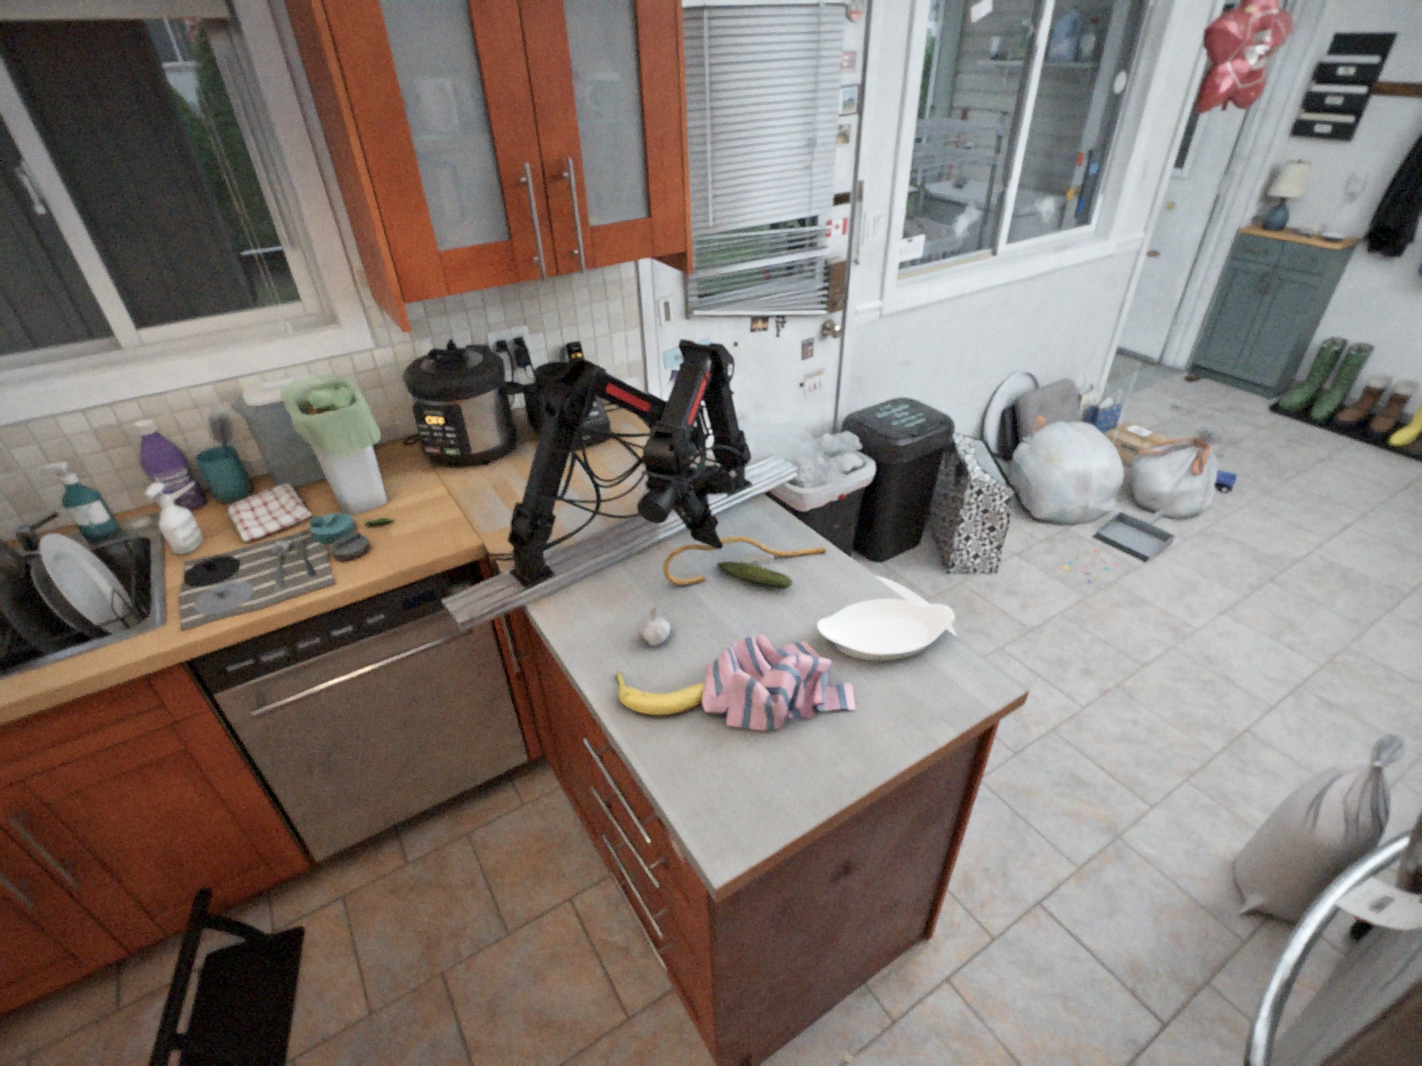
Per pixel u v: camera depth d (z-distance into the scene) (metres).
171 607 1.511
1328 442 3.808
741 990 1.332
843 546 2.901
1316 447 3.769
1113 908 1.868
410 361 2.018
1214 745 2.271
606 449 2.023
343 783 1.837
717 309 2.433
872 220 2.653
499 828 2.102
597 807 1.686
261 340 1.832
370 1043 1.663
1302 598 2.819
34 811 1.449
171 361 1.730
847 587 1.507
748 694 1.192
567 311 2.192
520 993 1.741
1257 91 2.642
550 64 1.556
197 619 1.473
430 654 1.790
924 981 1.739
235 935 1.708
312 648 1.610
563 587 1.532
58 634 1.546
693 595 1.499
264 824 1.758
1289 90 3.713
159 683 1.460
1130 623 2.731
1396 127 3.573
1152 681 2.494
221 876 1.773
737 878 1.008
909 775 1.160
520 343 2.119
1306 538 3.133
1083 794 2.142
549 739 1.966
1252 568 2.977
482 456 1.946
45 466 1.618
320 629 1.598
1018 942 1.806
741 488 1.769
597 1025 1.681
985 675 1.297
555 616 1.457
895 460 2.721
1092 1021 1.660
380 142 1.460
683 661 1.345
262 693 1.598
